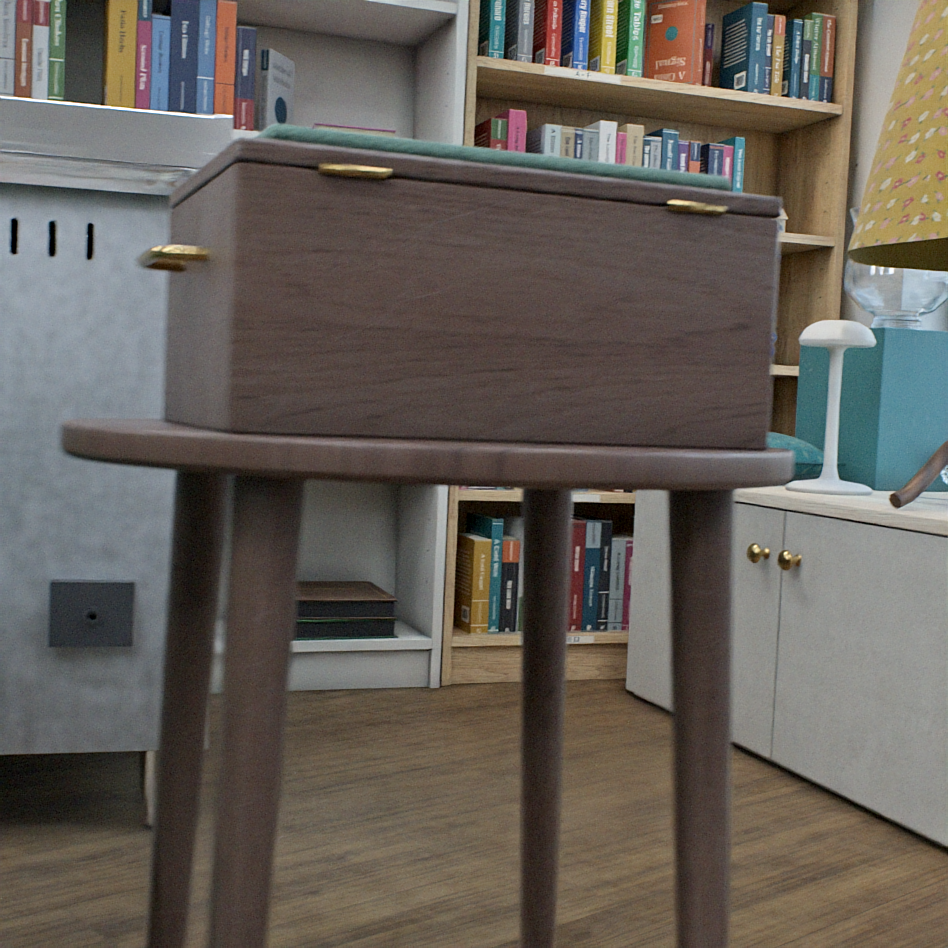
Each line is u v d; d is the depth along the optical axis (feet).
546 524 3.286
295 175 2.216
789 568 7.010
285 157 2.208
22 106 5.166
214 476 3.002
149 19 8.100
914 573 6.178
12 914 4.822
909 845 6.047
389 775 6.806
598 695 8.908
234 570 2.281
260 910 2.297
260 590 2.268
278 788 2.317
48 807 6.055
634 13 9.225
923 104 6.554
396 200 2.282
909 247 7.542
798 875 5.589
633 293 2.459
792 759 7.084
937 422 8.217
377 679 8.827
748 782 6.965
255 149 2.189
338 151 2.240
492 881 5.364
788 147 10.401
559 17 9.045
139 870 5.316
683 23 9.427
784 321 10.401
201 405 2.430
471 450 2.140
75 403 5.417
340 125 8.537
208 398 2.367
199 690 3.052
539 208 2.379
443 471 2.136
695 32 9.373
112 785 6.431
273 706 2.287
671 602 2.607
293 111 9.261
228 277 2.220
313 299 2.241
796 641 7.073
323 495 9.518
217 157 2.331
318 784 6.595
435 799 6.432
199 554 3.009
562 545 3.306
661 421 2.498
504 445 2.243
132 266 5.440
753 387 2.566
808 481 7.661
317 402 2.256
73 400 5.414
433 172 2.303
